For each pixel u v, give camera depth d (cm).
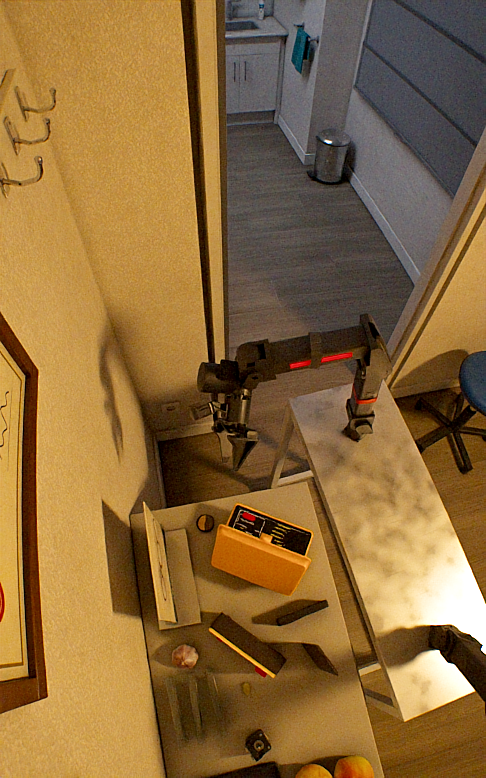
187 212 102.9
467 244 131.0
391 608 94.8
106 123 78.5
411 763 140.6
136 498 123.7
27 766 31.2
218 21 73.4
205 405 86.6
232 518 98.9
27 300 56.9
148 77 72.1
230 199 303.9
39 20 60.1
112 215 98.9
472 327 175.8
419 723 147.5
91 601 61.2
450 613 93.4
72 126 77.3
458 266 138.7
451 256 133.5
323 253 274.2
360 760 74.6
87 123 77.5
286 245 277.9
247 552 84.3
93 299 108.2
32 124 66.9
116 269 114.4
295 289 258.1
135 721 67.2
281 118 353.6
